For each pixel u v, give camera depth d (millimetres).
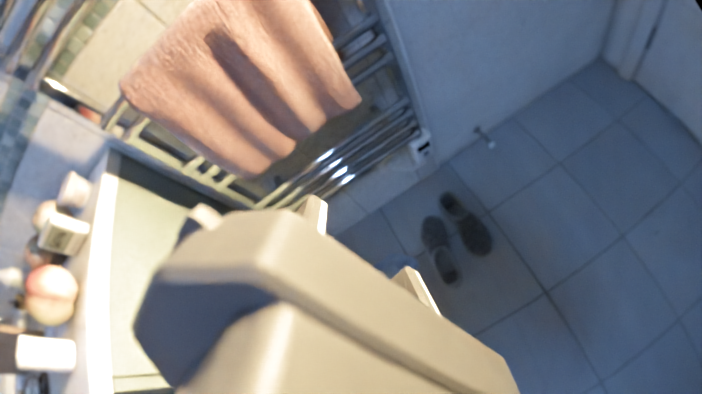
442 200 981
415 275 132
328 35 409
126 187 443
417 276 133
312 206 108
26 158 364
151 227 453
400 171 950
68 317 283
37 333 346
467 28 570
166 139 500
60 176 433
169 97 344
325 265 53
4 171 349
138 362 299
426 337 58
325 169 648
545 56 745
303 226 59
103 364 254
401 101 564
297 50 372
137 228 423
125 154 478
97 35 299
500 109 898
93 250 323
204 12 281
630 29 632
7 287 424
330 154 606
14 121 306
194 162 471
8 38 217
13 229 444
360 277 59
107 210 378
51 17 240
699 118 537
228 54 339
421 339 56
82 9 213
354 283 56
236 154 476
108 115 331
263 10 309
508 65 724
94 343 259
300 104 446
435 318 69
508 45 656
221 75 359
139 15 311
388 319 54
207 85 357
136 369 291
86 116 325
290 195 670
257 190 737
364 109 657
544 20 615
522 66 749
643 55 644
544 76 832
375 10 391
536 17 598
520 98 889
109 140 440
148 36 342
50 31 253
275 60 370
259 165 523
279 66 380
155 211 483
